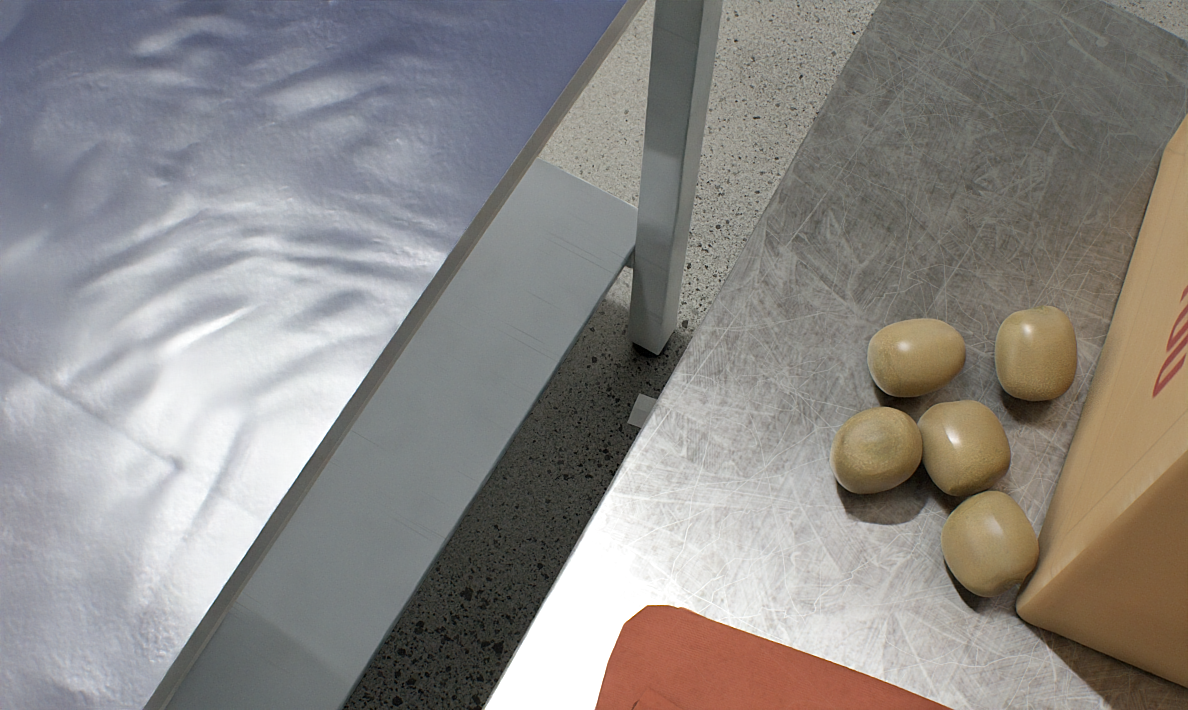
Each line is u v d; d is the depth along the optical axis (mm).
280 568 1310
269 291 783
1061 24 915
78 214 798
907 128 882
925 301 838
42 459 743
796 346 826
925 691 753
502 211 1451
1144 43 912
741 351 824
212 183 807
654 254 1433
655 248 1421
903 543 784
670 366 1646
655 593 770
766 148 1755
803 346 826
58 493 737
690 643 741
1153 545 627
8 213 797
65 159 811
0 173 807
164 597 718
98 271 785
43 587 718
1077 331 834
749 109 1775
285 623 1291
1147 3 1858
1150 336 703
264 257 790
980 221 859
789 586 773
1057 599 721
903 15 913
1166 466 567
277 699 1265
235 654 1279
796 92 1787
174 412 755
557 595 769
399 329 780
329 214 801
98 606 715
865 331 830
